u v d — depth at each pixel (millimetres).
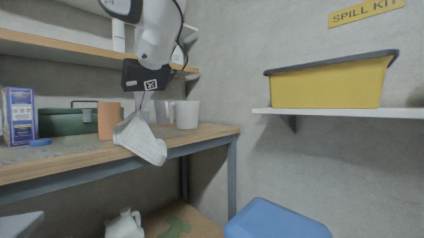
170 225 1044
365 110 386
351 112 405
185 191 1357
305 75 508
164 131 798
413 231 504
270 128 841
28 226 148
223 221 1116
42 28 793
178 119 889
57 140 613
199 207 1312
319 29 669
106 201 1000
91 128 770
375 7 547
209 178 1210
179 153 677
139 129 511
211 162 1187
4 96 542
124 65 388
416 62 489
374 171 563
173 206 1245
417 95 490
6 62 717
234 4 986
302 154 732
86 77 919
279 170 813
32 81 773
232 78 1016
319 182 686
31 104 552
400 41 511
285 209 702
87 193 932
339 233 642
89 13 923
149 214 1156
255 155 912
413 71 494
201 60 1233
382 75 394
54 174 409
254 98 905
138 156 557
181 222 1066
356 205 601
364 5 567
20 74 746
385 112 362
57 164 395
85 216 928
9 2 719
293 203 768
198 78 1267
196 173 1327
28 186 378
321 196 683
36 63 781
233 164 939
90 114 758
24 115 539
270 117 839
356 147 596
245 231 580
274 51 812
